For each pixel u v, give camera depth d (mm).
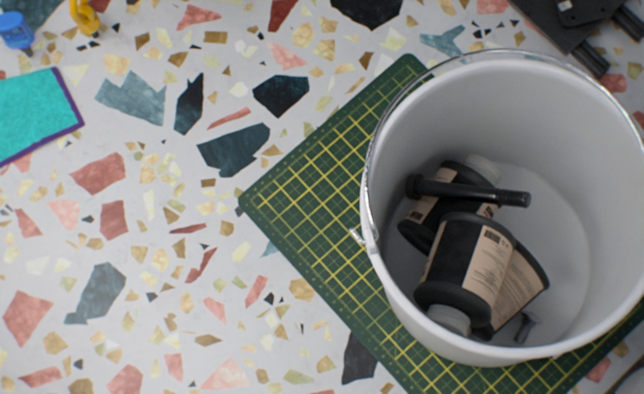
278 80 1531
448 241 1301
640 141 1192
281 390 1428
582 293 1442
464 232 1298
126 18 1559
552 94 1272
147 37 1552
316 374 1432
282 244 1472
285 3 1559
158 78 1536
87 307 1460
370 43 1542
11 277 1472
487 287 1282
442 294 1271
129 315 1456
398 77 1526
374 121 1511
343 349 1439
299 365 1435
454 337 1152
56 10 1565
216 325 1450
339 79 1530
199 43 1548
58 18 1562
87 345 1448
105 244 1480
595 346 1430
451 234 1304
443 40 1540
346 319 1446
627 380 1400
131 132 1518
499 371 1425
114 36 1553
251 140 1511
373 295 1453
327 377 1430
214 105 1525
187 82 1534
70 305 1461
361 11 1554
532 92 1283
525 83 1265
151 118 1522
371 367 1432
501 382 1421
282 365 1436
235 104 1524
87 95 1533
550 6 1520
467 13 1549
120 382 1435
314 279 1460
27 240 1484
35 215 1492
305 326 1447
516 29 1542
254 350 1441
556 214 1468
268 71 1535
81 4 1471
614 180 1310
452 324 1271
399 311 1327
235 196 1492
